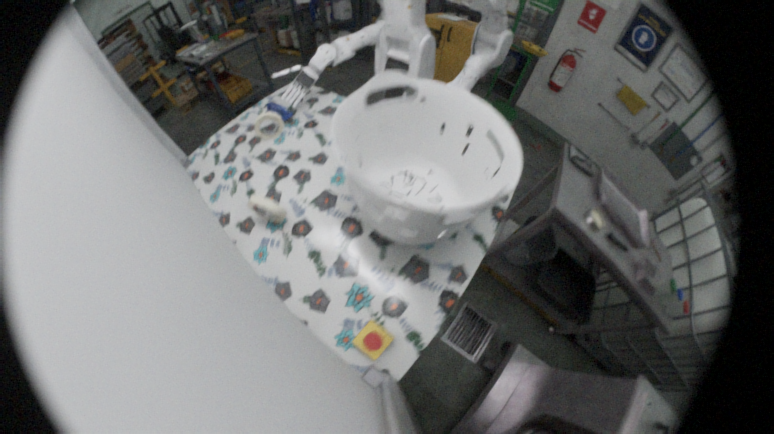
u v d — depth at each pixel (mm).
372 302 496
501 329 1098
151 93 2133
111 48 1085
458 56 1553
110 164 163
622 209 493
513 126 1936
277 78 2475
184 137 2041
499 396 796
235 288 316
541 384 661
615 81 853
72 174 81
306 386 215
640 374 494
